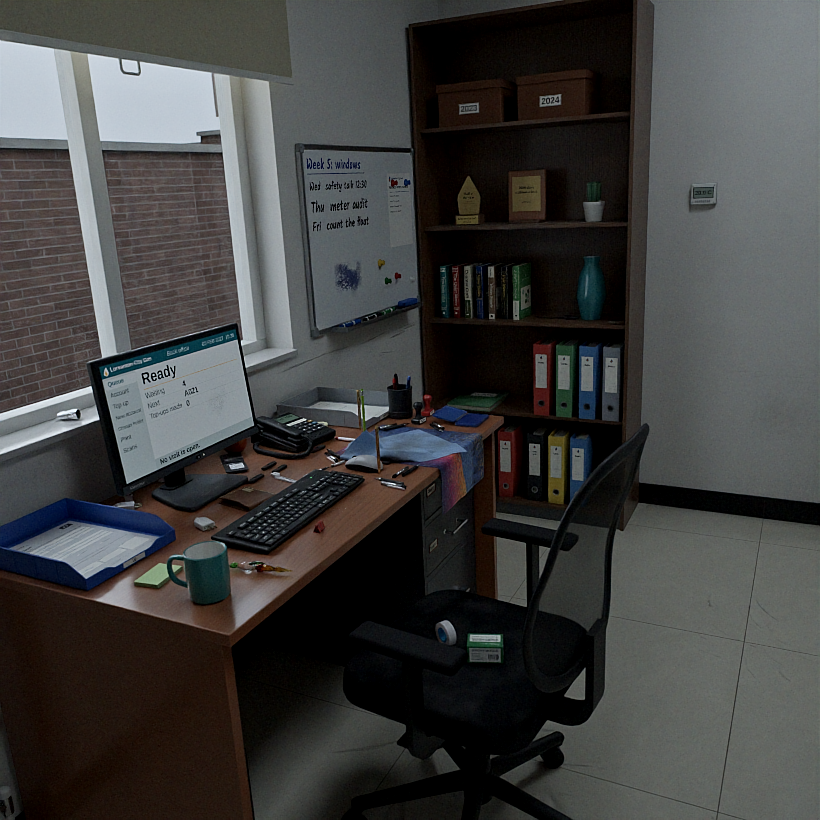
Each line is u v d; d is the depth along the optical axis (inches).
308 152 106.82
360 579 96.14
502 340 150.33
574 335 142.96
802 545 127.30
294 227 106.24
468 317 141.50
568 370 133.57
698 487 141.88
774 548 126.79
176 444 76.52
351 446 88.67
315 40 107.17
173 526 72.31
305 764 84.34
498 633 72.17
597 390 133.95
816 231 122.95
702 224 129.97
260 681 99.12
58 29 68.87
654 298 136.52
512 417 153.68
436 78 138.19
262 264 106.68
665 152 129.55
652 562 124.29
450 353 153.25
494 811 76.72
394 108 128.42
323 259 112.19
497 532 78.09
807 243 123.94
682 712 89.39
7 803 69.69
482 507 104.46
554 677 59.69
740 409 135.08
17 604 64.91
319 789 80.71
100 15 72.72
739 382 133.98
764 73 120.43
